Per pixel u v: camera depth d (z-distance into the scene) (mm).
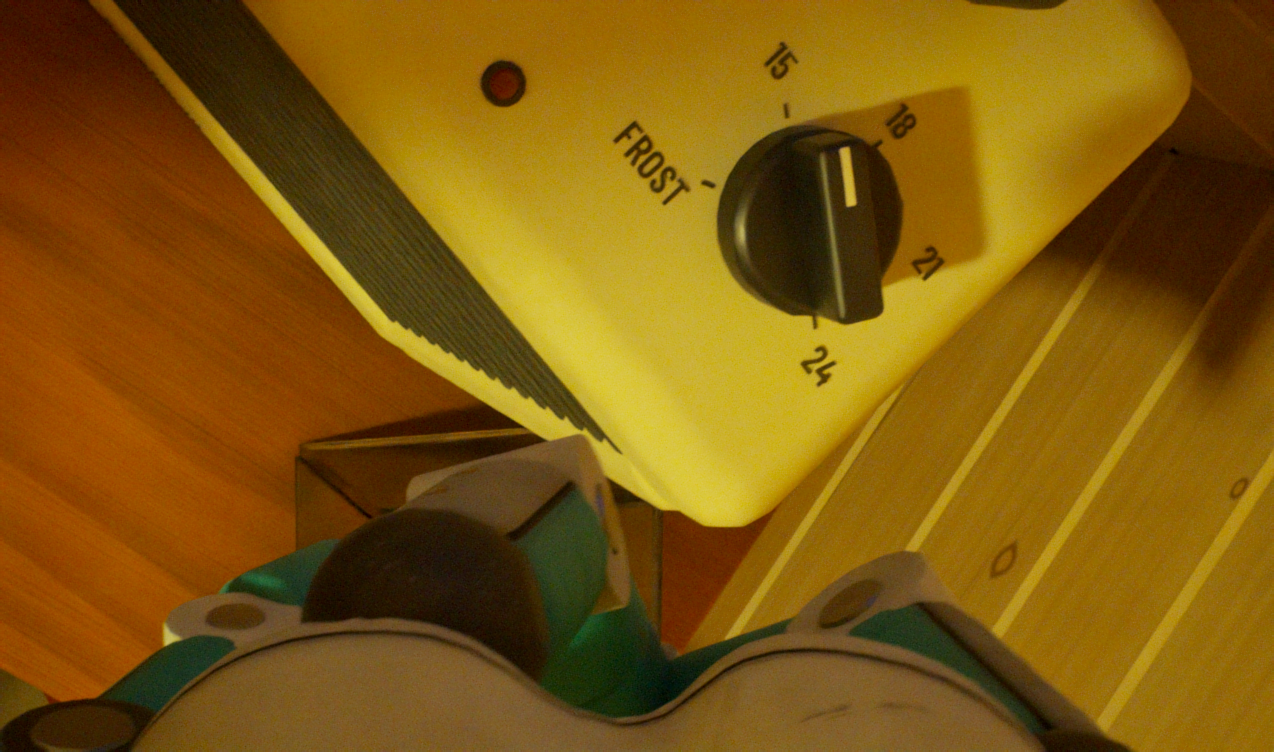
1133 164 1506
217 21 485
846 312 433
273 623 282
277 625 282
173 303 648
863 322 460
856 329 459
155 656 274
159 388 651
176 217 644
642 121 435
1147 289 1423
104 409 647
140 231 641
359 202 515
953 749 173
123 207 638
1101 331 1435
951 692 178
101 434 648
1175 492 1301
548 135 429
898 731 172
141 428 651
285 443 667
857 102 450
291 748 170
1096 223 1502
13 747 248
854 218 430
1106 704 1251
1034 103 464
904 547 1470
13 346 634
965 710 177
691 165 440
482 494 207
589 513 231
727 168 443
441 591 185
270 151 573
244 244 652
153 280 645
